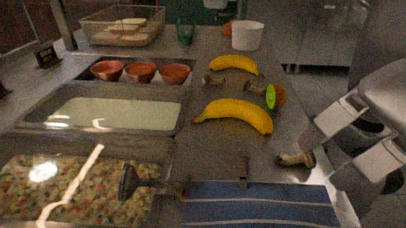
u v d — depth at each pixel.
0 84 0.501
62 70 0.613
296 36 2.367
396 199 1.298
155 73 0.649
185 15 2.889
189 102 0.495
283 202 0.293
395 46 0.484
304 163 0.355
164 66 0.656
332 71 2.756
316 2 2.173
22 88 0.528
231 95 0.524
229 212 0.278
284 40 2.399
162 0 2.805
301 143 0.290
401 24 0.472
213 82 0.548
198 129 0.419
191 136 0.402
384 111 0.214
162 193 0.277
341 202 0.300
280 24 2.309
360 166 0.228
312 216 0.275
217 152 0.371
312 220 0.271
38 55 0.605
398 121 0.207
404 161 0.210
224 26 0.990
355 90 0.236
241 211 0.278
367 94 0.223
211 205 0.290
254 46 0.762
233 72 0.628
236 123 0.437
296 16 2.256
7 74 0.586
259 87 0.559
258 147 0.383
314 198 0.302
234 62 0.623
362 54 0.580
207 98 0.510
